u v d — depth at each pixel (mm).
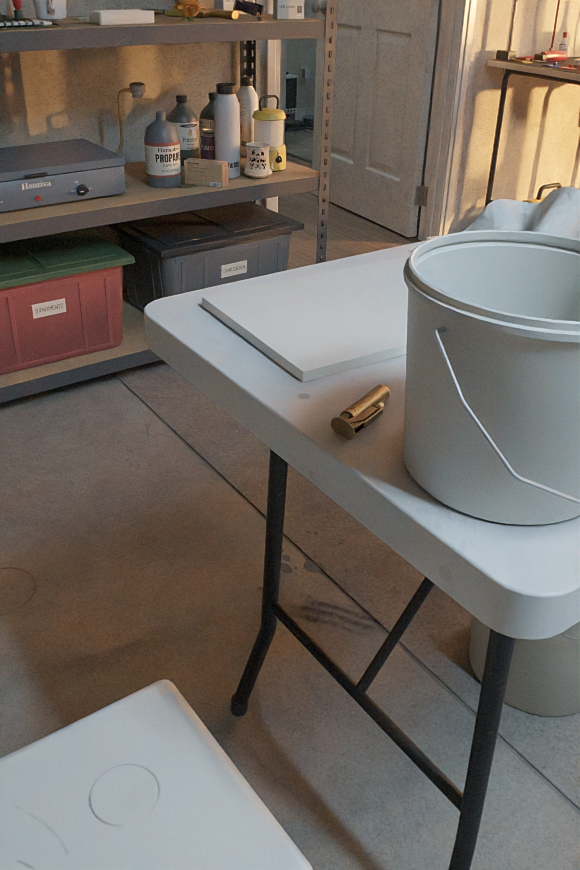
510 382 508
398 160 3461
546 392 505
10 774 816
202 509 1794
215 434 2072
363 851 1108
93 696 1333
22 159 2016
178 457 1974
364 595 1565
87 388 2271
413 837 1128
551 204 998
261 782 1201
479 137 3327
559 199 990
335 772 1220
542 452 533
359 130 3642
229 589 1571
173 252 2205
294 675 1386
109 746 851
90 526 1730
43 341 2134
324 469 668
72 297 2115
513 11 3017
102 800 795
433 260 615
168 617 1500
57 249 2173
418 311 546
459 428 549
